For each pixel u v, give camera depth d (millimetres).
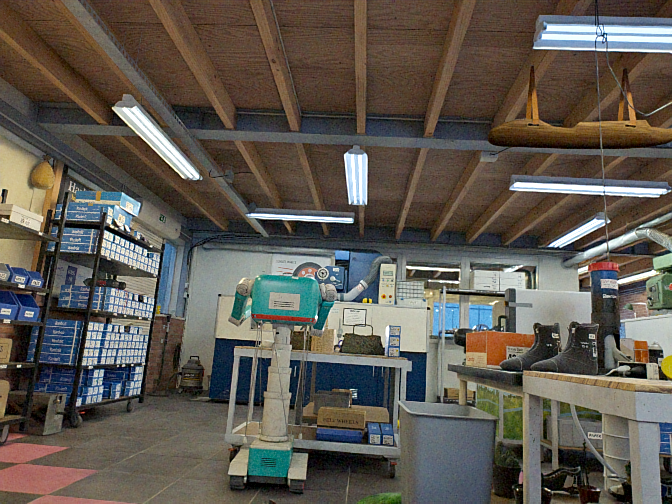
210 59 3653
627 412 924
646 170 4983
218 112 4074
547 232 7654
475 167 4891
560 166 5163
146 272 5230
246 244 8310
